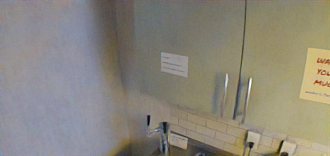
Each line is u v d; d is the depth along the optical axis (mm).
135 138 1878
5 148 942
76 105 1347
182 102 930
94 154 1576
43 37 1049
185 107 1351
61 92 1226
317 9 475
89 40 1337
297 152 942
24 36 950
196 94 865
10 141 966
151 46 934
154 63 958
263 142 1064
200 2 712
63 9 1116
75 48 1255
